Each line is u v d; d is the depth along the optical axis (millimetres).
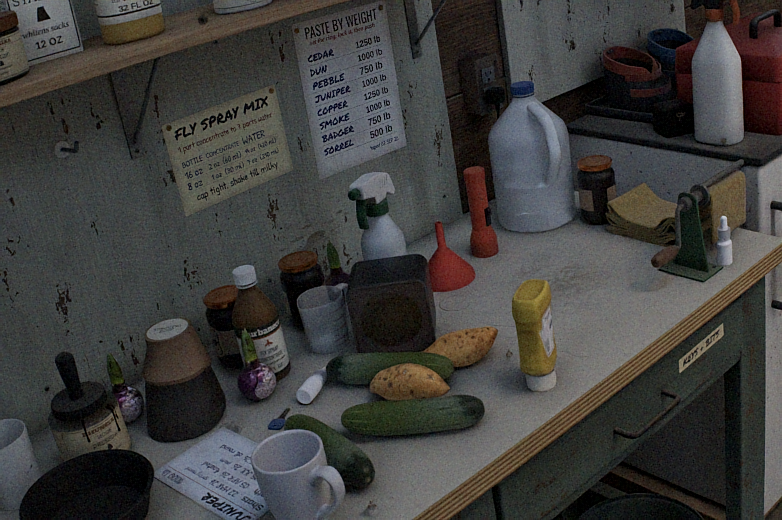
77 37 1192
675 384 1482
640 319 1434
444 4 1784
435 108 1791
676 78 1894
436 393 1280
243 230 1543
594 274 1592
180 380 1290
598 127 1970
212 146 1473
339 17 1597
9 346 1294
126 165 1376
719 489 2068
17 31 1082
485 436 1212
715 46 1710
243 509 1129
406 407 1219
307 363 1444
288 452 1106
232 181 1511
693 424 2056
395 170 1750
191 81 1426
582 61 2067
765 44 1816
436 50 1765
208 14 1315
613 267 1607
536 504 1283
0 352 1285
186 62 1414
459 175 1896
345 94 1637
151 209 1419
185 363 1298
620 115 1992
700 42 1733
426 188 1813
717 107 1744
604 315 1460
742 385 1667
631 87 1984
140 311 1436
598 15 2076
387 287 1378
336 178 1658
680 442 2106
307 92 1581
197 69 1430
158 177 1417
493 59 1835
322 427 1197
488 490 1217
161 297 1458
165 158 1420
